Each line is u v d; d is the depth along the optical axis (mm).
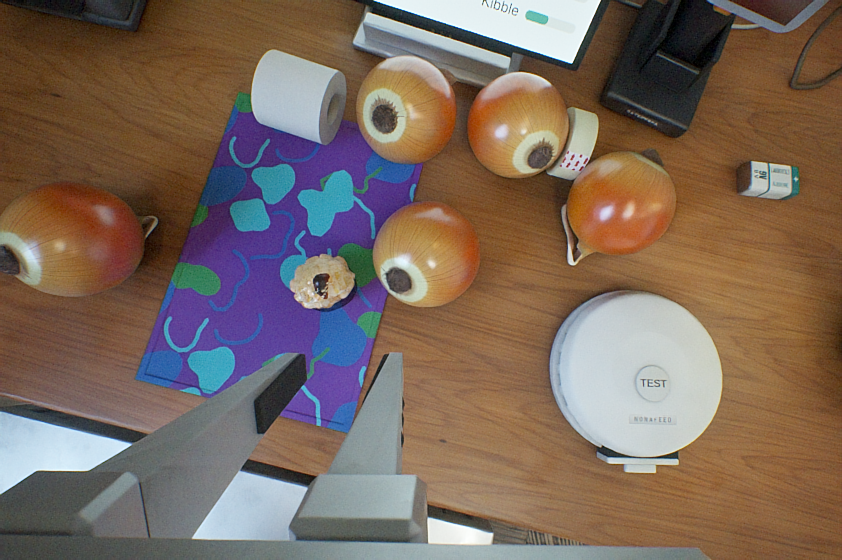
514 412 356
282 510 343
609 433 324
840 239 398
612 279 380
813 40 393
